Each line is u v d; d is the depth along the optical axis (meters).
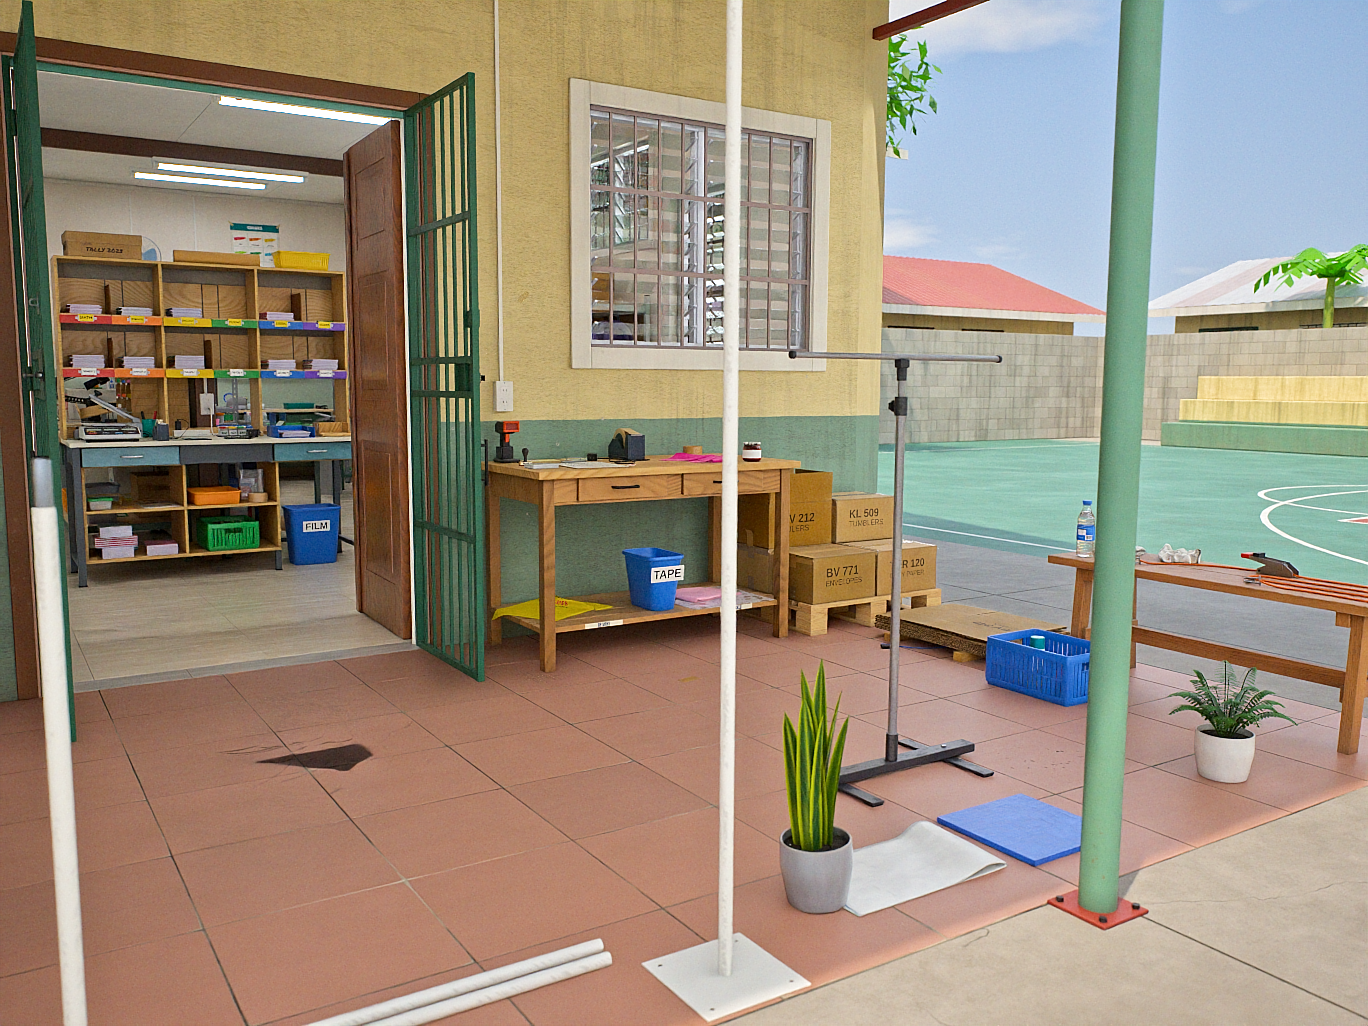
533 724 3.487
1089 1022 1.875
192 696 3.776
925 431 20.063
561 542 4.757
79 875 2.411
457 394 3.909
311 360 6.567
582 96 4.582
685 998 1.934
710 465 4.368
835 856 2.224
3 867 2.448
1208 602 5.494
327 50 4.048
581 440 4.759
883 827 2.693
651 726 3.473
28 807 2.792
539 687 3.909
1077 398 22.204
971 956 2.089
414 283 4.263
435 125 4.287
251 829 2.662
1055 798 2.887
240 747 3.255
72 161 10.073
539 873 2.432
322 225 12.354
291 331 6.696
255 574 6.148
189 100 7.849
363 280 4.823
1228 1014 1.901
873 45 5.395
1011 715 3.607
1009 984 1.992
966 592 5.724
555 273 4.618
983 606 5.367
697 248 5.031
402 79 4.202
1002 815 2.737
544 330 4.617
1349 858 2.530
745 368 5.156
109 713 3.583
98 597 5.479
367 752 3.217
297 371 6.488
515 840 2.606
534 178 4.526
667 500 5.022
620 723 3.502
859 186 5.436
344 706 3.669
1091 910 2.253
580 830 2.666
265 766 3.096
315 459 6.291
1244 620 5.079
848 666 4.219
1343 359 18.414
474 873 2.430
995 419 21.004
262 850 2.544
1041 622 4.543
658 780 3.003
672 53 4.809
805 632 4.744
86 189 11.104
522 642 4.580
